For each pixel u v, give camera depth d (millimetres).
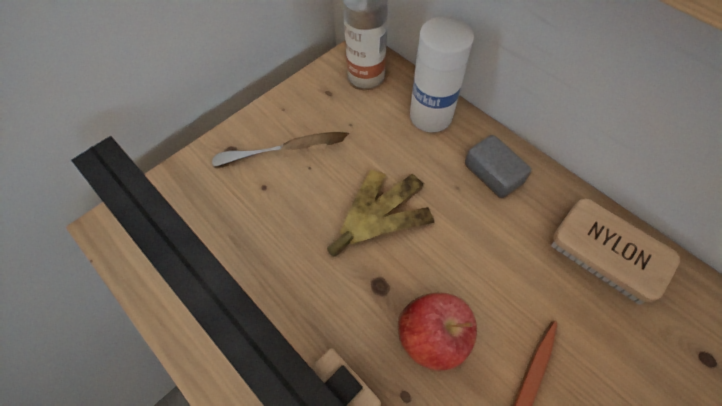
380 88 630
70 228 521
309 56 755
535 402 422
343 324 461
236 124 598
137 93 559
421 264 494
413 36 619
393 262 496
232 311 351
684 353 444
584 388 428
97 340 835
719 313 464
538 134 560
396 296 476
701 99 388
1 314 628
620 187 517
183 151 576
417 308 401
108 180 413
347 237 496
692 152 425
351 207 516
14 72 443
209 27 574
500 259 497
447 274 488
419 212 520
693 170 436
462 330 402
